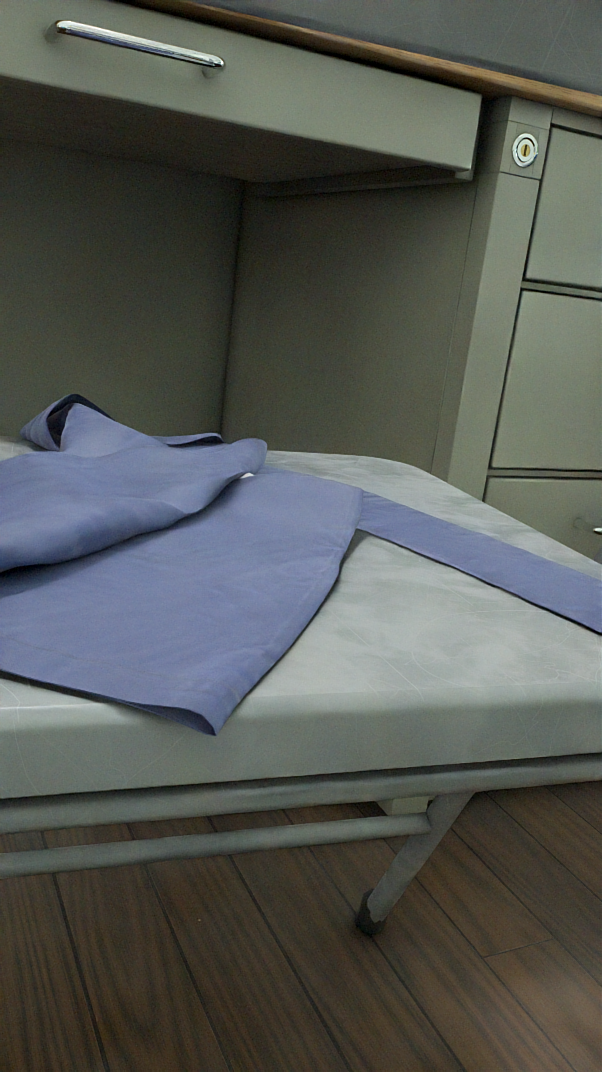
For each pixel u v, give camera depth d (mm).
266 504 454
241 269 1295
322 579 365
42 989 687
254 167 959
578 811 1027
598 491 916
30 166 1158
